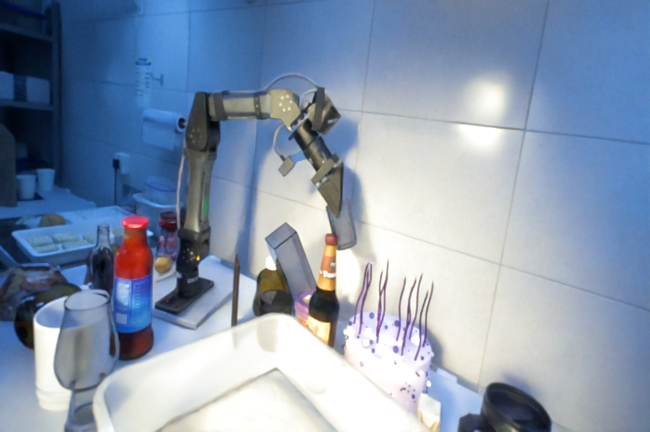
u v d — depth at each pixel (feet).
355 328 2.335
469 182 2.812
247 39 4.090
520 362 2.686
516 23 2.560
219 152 4.493
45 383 1.772
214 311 2.929
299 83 3.705
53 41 6.853
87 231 4.351
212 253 4.709
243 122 4.214
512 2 2.566
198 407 1.738
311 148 2.597
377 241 3.307
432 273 3.029
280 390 1.939
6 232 4.054
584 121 2.373
